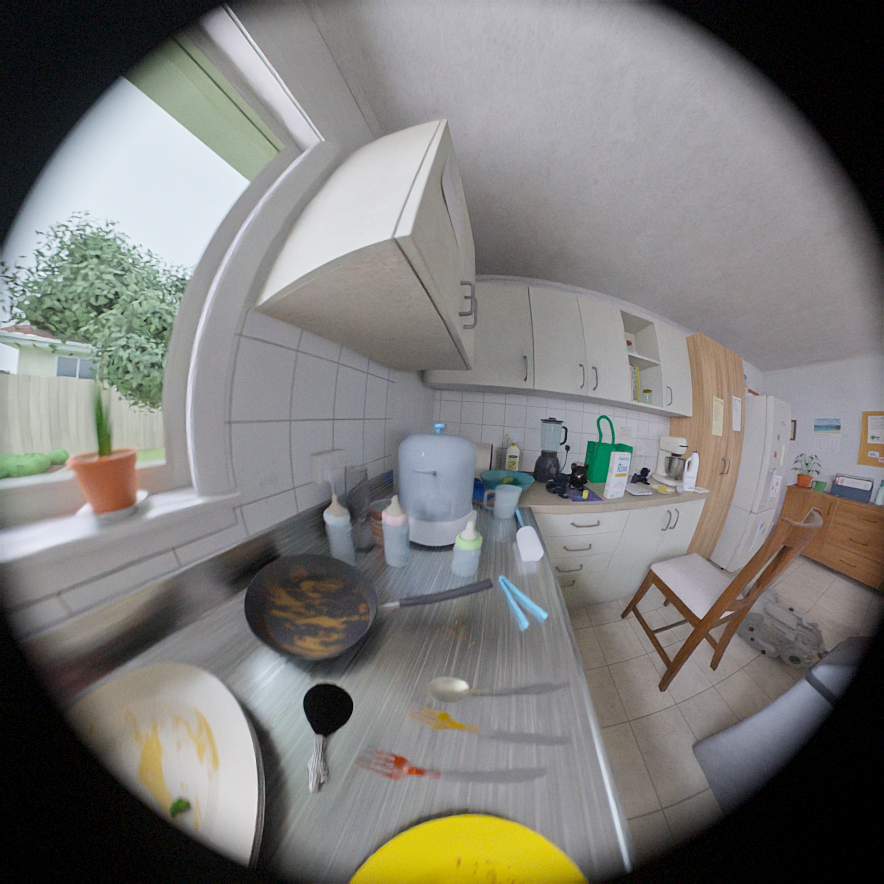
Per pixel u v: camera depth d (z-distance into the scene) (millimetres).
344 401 538
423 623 228
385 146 128
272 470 302
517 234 779
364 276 200
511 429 1365
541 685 88
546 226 641
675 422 919
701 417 615
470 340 639
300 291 199
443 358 627
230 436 204
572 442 1266
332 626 175
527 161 263
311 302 239
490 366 1072
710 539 493
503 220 684
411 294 258
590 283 1023
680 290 517
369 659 137
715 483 523
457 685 107
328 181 165
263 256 165
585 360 940
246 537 209
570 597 758
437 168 137
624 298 991
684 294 518
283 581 226
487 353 1071
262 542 239
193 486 146
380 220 136
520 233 764
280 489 320
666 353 746
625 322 938
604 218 408
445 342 477
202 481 143
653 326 767
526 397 1330
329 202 158
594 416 1214
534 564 391
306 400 394
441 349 536
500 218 672
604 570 711
